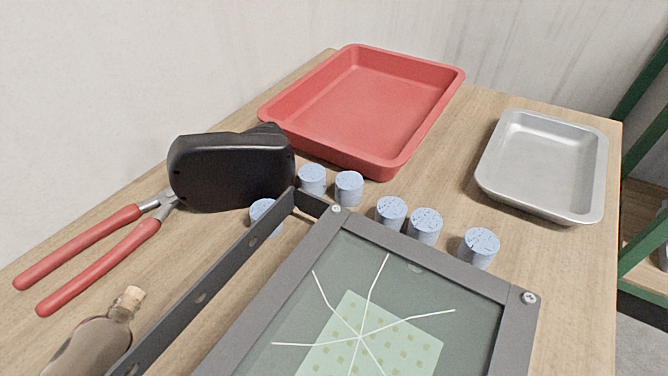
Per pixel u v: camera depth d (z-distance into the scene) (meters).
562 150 0.430
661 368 1.077
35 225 0.332
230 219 0.356
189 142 0.309
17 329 0.277
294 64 0.592
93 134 0.346
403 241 0.272
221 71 0.458
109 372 0.211
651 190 1.310
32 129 0.301
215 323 0.280
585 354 0.264
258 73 0.522
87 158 0.350
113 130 0.362
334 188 0.388
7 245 0.318
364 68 0.578
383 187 0.389
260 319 0.228
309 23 0.586
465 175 0.403
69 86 0.312
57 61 0.298
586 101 1.365
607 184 0.393
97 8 0.308
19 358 0.262
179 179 0.320
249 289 0.301
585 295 0.298
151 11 0.350
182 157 0.305
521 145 0.437
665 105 1.247
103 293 0.299
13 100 0.282
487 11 1.353
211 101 0.462
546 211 0.333
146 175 0.403
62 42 0.296
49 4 0.279
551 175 0.398
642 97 1.266
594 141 0.419
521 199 0.343
